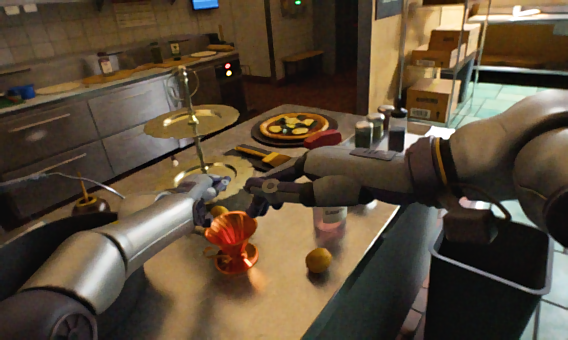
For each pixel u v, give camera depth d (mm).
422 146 272
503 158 228
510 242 1271
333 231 796
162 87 2896
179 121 920
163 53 3339
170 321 607
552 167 179
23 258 682
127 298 608
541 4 4666
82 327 281
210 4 3992
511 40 5046
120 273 345
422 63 3112
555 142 185
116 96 2599
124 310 609
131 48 3071
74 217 733
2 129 2084
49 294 281
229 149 1271
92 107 2476
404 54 3248
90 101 2456
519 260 1275
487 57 4994
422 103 3243
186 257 755
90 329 287
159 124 883
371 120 1195
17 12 2451
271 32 5132
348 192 290
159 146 3006
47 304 270
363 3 2511
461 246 1403
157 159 3157
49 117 2271
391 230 899
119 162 2740
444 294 1177
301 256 730
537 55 4927
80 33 3062
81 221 740
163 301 649
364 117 1468
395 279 1075
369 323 936
